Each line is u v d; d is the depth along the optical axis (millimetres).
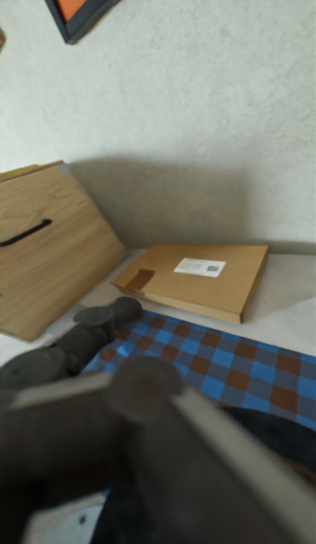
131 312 96
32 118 453
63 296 489
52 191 426
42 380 52
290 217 389
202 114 310
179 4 231
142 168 439
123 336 385
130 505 78
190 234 553
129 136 390
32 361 59
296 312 321
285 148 301
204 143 343
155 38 262
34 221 405
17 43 337
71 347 67
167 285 393
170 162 399
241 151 330
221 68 260
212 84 276
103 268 587
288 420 82
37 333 448
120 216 621
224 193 406
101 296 522
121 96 337
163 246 542
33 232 370
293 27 212
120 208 588
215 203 435
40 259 427
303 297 340
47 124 449
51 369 56
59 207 445
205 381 274
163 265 460
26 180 381
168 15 241
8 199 362
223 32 234
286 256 441
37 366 56
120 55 292
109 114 371
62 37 290
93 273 557
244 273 356
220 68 260
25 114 452
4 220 362
